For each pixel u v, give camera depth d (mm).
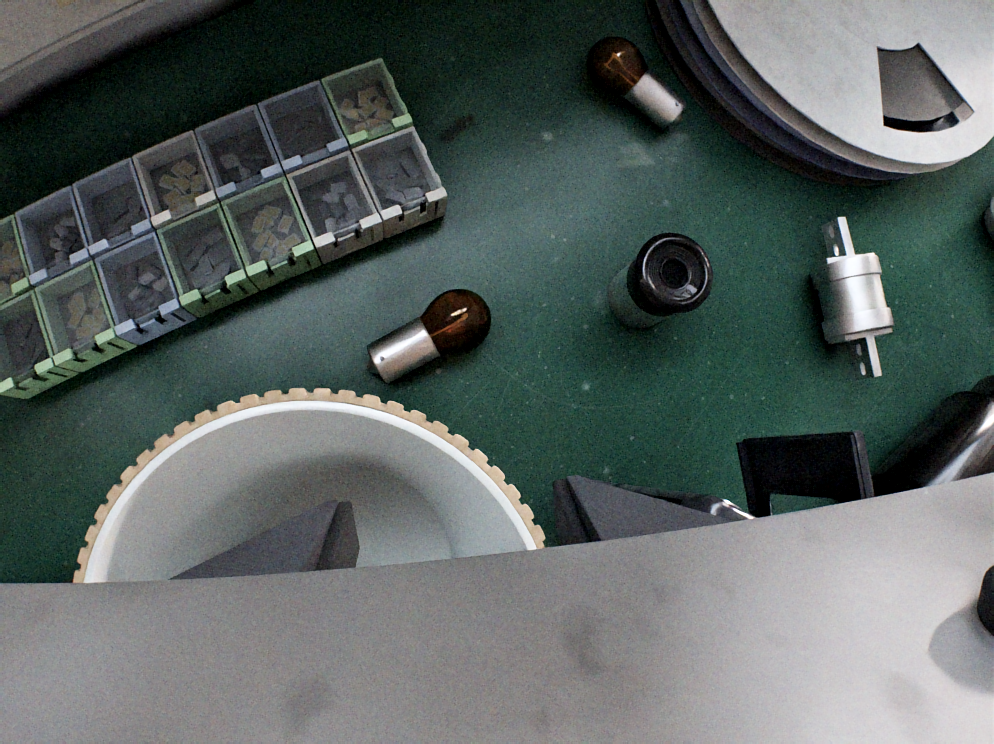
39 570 217
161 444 128
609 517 79
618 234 266
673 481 256
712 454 260
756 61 247
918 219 291
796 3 254
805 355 272
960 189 299
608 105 274
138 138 243
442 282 253
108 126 242
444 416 247
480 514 163
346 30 261
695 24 259
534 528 137
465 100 265
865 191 288
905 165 264
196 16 267
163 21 258
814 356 273
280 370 240
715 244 272
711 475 259
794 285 276
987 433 232
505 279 257
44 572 217
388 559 234
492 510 147
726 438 262
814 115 247
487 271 256
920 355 281
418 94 262
